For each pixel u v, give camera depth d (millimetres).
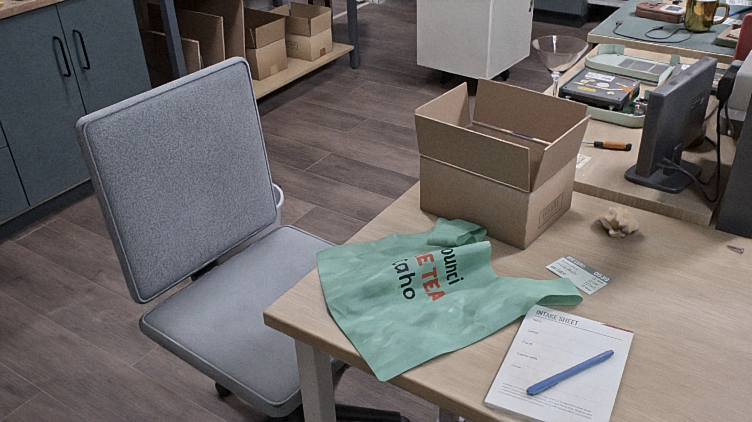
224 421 1833
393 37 4387
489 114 1314
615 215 1204
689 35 1997
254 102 1621
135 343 2095
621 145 1441
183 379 1964
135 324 2167
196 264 1593
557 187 1199
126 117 1360
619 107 1538
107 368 2010
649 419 869
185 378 1967
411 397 1883
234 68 1550
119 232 1416
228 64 1536
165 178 1461
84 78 2629
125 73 2775
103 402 1901
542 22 4546
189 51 3021
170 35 2793
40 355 2064
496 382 918
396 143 3153
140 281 1479
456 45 3417
